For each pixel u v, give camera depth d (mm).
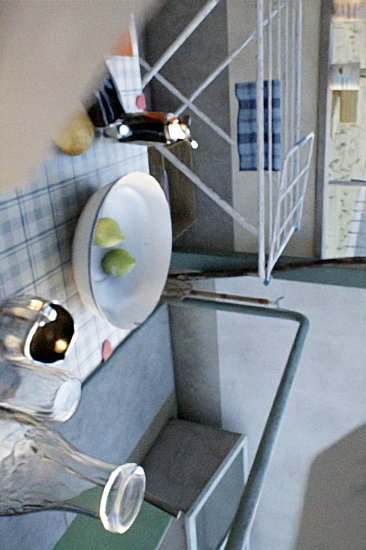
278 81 1276
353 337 2472
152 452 2702
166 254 864
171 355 2922
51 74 54
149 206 836
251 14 2118
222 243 2558
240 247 2528
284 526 3098
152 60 2352
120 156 811
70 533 888
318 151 2196
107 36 57
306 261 2235
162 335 2771
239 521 1012
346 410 2636
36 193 617
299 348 1642
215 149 2392
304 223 2358
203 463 2610
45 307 473
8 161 61
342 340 2500
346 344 2500
